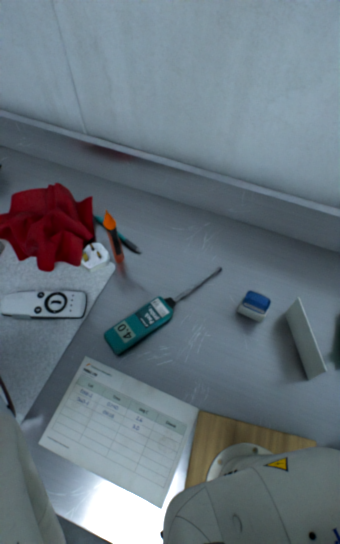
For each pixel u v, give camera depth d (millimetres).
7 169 816
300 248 713
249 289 674
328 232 670
